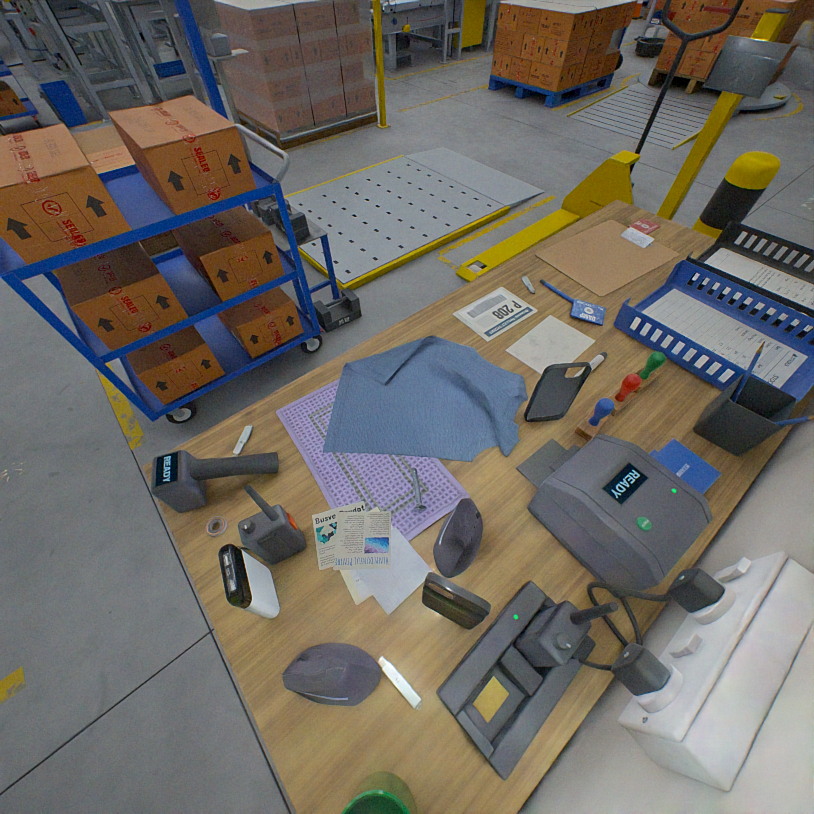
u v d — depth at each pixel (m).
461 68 5.268
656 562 0.423
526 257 1.005
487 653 0.443
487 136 3.763
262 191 1.273
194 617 1.264
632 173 3.225
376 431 0.676
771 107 4.045
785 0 3.481
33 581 1.337
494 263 2.315
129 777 1.034
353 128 3.929
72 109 3.985
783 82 4.698
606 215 1.131
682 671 0.298
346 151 3.584
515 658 0.440
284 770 0.418
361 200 2.904
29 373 1.933
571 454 0.547
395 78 5.014
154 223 1.131
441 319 0.861
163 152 1.075
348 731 0.437
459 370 0.760
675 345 0.750
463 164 3.337
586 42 3.958
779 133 3.715
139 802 1.005
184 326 1.393
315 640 0.491
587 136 3.731
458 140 3.711
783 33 3.735
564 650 0.371
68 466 1.610
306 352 1.953
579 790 0.362
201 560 0.553
